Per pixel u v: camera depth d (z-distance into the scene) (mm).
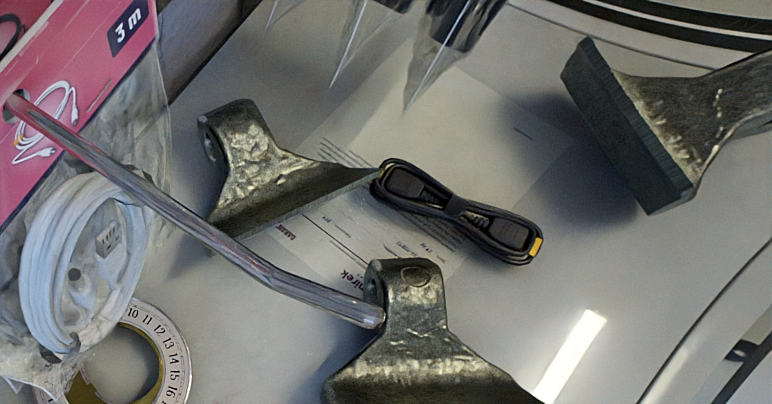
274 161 429
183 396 395
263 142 425
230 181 426
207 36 561
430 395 364
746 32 472
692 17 475
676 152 417
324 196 386
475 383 373
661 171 386
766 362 732
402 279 380
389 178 433
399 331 379
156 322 413
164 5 422
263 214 402
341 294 110
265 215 399
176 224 127
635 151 403
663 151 382
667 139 420
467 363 381
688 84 423
